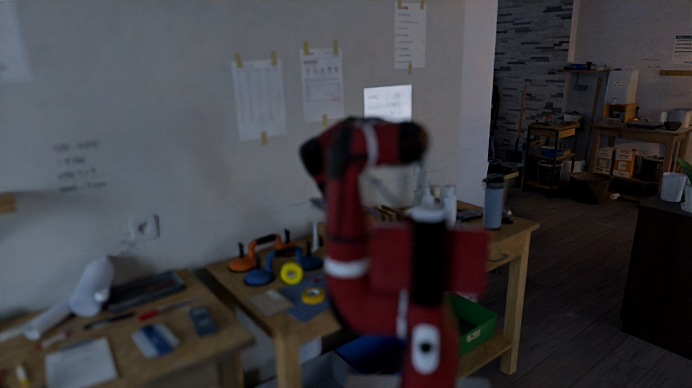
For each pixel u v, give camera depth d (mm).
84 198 1496
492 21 2552
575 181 5032
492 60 2627
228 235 1848
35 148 1383
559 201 5118
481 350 2283
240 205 1851
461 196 2731
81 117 1440
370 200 2284
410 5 2161
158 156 1612
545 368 2440
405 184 2413
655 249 2501
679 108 5020
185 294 1554
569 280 3365
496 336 2392
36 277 1460
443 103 2454
